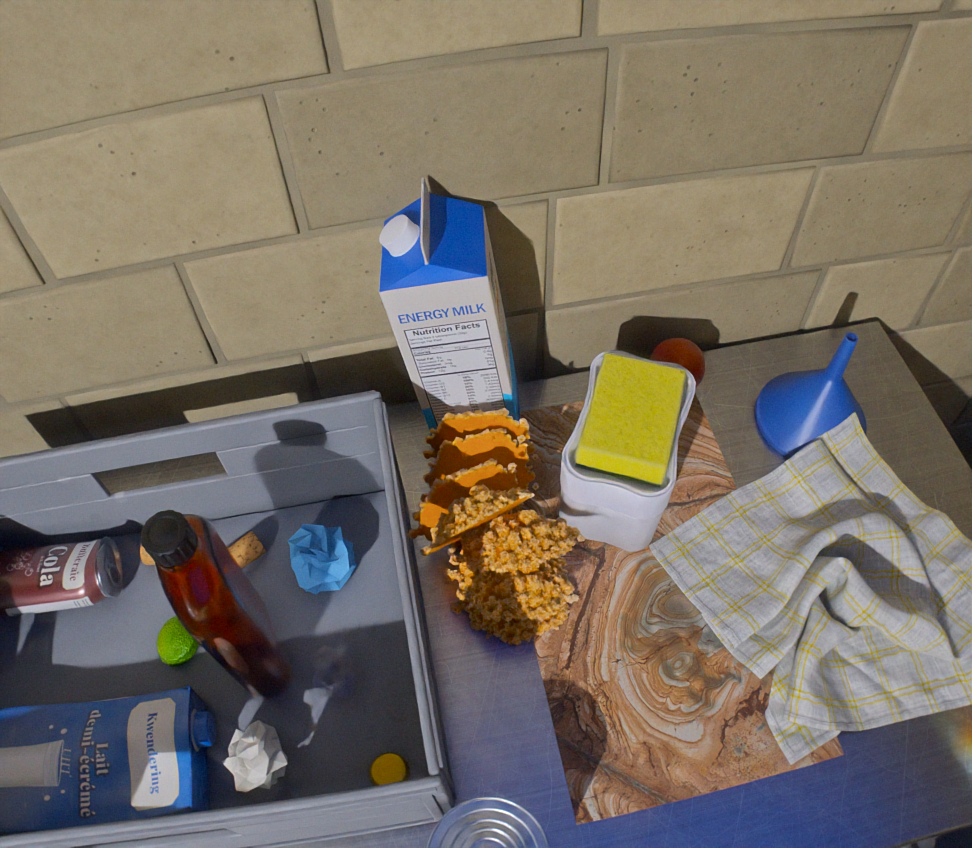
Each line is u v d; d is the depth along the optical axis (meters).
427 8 0.477
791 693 0.560
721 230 0.686
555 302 0.727
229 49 0.474
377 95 0.522
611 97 0.560
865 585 0.570
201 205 0.567
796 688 0.557
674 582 0.651
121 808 0.516
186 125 0.511
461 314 0.584
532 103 0.549
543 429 0.753
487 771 0.569
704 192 0.646
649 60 0.534
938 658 0.592
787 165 0.640
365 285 0.666
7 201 0.530
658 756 0.565
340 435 0.632
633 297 0.745
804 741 0.561
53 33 0.438
